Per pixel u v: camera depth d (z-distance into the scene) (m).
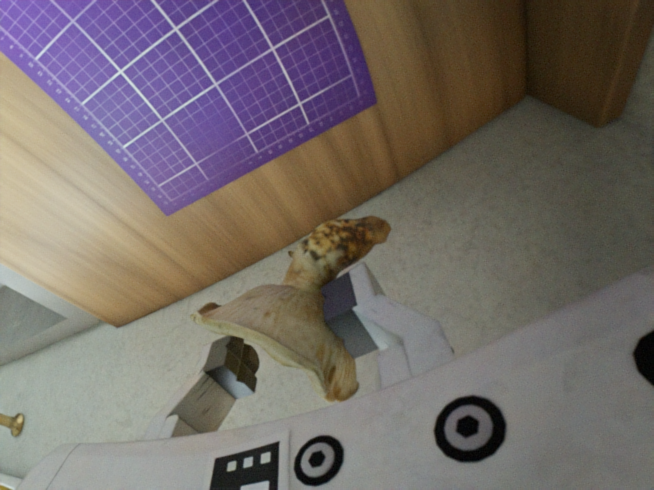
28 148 0.259
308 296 0.073
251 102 0.198
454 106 0.146
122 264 0.359
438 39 0.118
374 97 0.167
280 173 0.240
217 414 0.090
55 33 0.181
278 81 0.181
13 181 0.288
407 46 0.132
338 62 0.158
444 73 0.132
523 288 0.096
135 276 0.373
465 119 0.148
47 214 0.315
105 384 0.430
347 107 0.180
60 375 0.541
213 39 0.170
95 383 0.449
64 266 0.376
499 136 0.132
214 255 0.328
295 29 0.151
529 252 0.097
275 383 0.239
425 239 0.177
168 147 0.239
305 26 0.148
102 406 0.407
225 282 0.357
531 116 0.107
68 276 0.391
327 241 0.075
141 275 0.370
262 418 0.229
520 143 0.114
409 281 0.178
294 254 0.088
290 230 0.285
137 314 0.438
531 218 0.100
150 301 0.409
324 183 0.237
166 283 0.375
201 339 0.340
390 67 0.148
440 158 0.182
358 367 0.185
